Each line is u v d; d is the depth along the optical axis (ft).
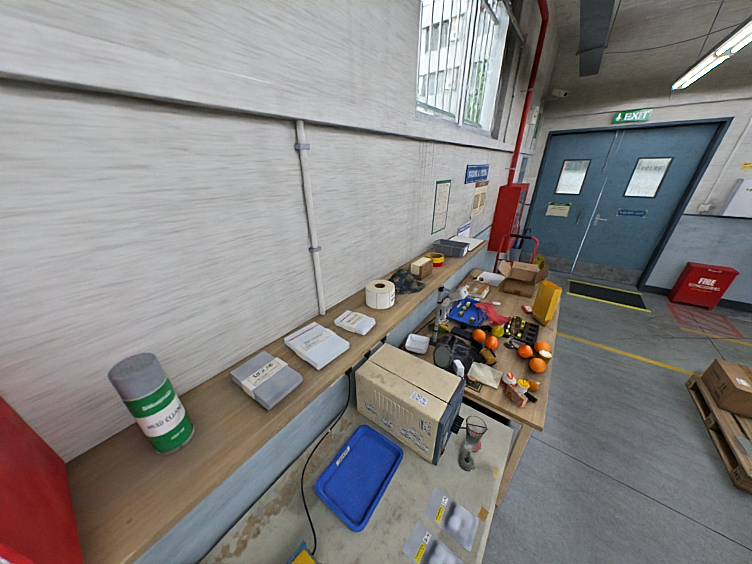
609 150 11.821
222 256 1.979
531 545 4.288
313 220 2.520
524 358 4.772
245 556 2.518
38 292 1.294
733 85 9.047
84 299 1.433
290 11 1.917
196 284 1.881
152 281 1.663
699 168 10.321
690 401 6.787
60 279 1.342
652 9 9.046
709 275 10.502
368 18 2.518
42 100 1.160
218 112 1.715
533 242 15.093
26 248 1.230
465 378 4.343
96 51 1.168
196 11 1.498
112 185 1.406
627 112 10.717
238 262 2.094
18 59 1.020
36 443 1.351
